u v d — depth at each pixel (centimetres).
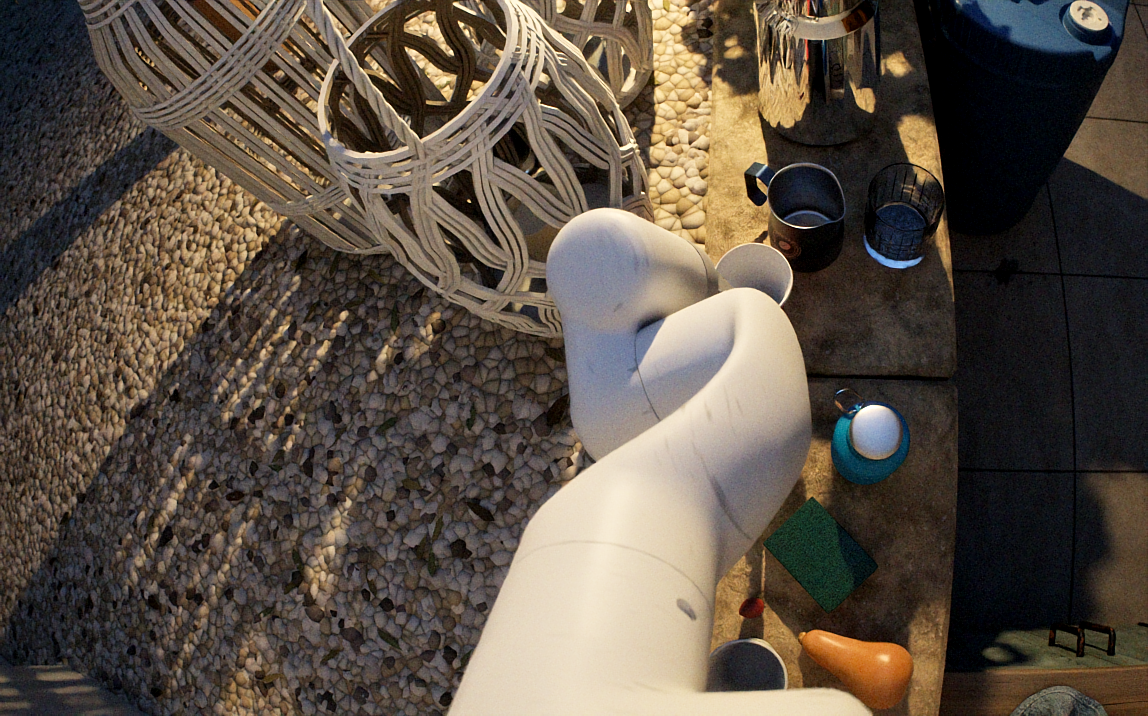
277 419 95.0
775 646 63.7
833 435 61.8
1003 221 128.1
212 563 91.8
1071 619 108.8
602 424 37.4
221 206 112.3
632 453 26.5
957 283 135.4
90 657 94.7
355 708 78.6
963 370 130.3
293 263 101.9
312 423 92.8
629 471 26.0
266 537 89.9
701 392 28.1
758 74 73.1
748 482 27.0
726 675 62.6
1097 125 132.5
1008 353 127.9
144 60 66.2
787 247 69.3
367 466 87.8
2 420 120.1
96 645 94.4
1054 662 68.9
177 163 121.5
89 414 109.7
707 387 28.2
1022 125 93.9
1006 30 79.1
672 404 35.7
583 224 38.0
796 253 69.2
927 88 75.1
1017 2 83.4
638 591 21.2
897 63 76.9
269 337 99.9
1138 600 104.4
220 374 100.9
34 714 70.6
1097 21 76.9
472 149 48.0
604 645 19.0
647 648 19.5
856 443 55.9
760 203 74.9
